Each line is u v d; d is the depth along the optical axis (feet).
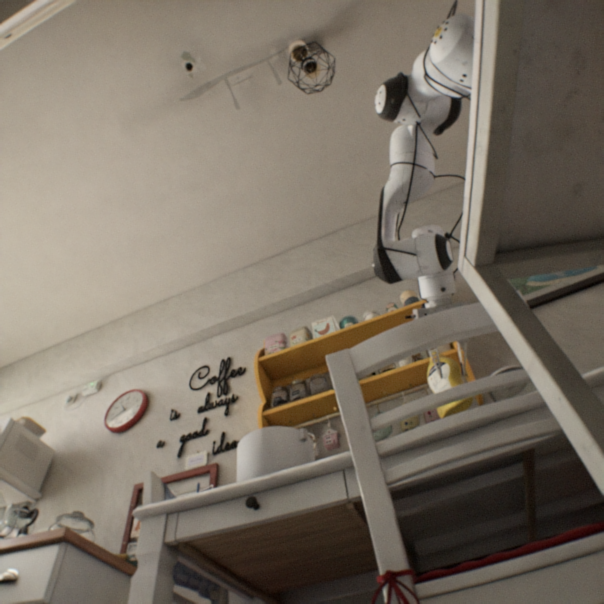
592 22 1.226
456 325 2.737
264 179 7.887
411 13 6.334
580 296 5.331
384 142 7.598
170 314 8.772
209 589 3.768
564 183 1.570
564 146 1.479
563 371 1.192
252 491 2.839
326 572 3.336
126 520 5.423
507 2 1.115
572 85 1.347
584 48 1.274
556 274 5.751
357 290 7.342
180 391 7.171
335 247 8.176
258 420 5.435
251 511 2.744
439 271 3.152
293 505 2.664
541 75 1.325
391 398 5.048
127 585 4.506
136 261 8.746
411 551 3.704
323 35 6.476
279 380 6.384
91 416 7.631
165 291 9.246
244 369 6.905
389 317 5.820
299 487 2.748
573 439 1.091
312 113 7.218
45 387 8.606
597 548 1.660
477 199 1.528
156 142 7.324
